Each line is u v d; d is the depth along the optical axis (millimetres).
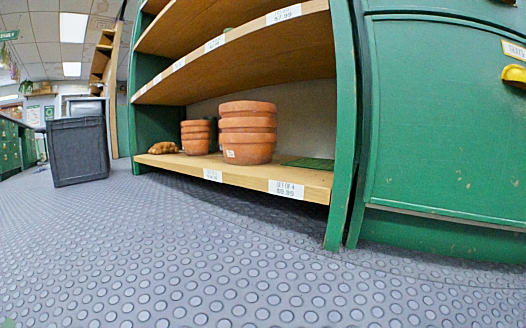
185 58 460
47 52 1622
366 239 331
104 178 891
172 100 958
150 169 1075
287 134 777
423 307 141
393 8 153
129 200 558
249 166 512
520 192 80
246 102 462
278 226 418
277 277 254
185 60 462
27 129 1532
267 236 375
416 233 262
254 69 554
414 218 263
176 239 350
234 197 620
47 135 567
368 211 321
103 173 882
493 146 113
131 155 949
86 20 1492
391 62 190
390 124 217
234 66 520
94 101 1571
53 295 124
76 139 718
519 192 81
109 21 1827
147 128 1011
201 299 205
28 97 2255
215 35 785
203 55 418
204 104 1070
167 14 530
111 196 587
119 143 1996
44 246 215
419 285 181
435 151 181
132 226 384
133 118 892
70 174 717
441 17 110
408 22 150
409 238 272
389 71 197
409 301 161
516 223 83
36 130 1594
